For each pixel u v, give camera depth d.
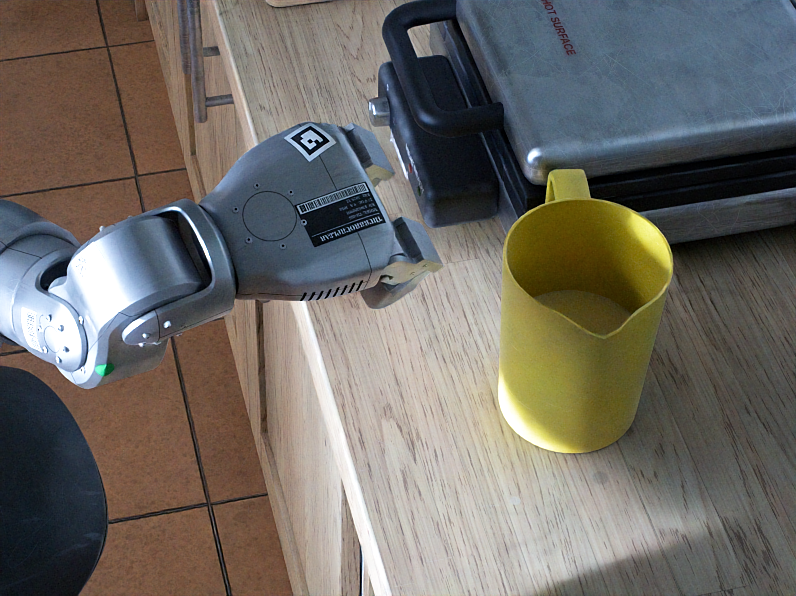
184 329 0.885
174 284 0.861
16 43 2.849
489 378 1.207
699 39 1.265
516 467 1.157
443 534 1.120
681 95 1.224
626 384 1.124
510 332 1.115
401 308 1.248
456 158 1.278
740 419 1.189
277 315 1.791
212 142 2.135
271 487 2.031
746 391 1.206
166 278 0.861
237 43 1.436
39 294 0.913
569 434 1.144
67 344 0.896
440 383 1.203
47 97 2.764
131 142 2.701
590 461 1.162
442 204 1.260
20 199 2.613
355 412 1.184
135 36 2.869
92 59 2.828
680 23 1.277
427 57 1.354
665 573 1.105
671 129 1.203
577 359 1.079
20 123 2.723
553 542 1.119
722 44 1.262
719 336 1.238
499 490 1.144
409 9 1.300
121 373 0.909
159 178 2.650
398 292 0.969
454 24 1.324
